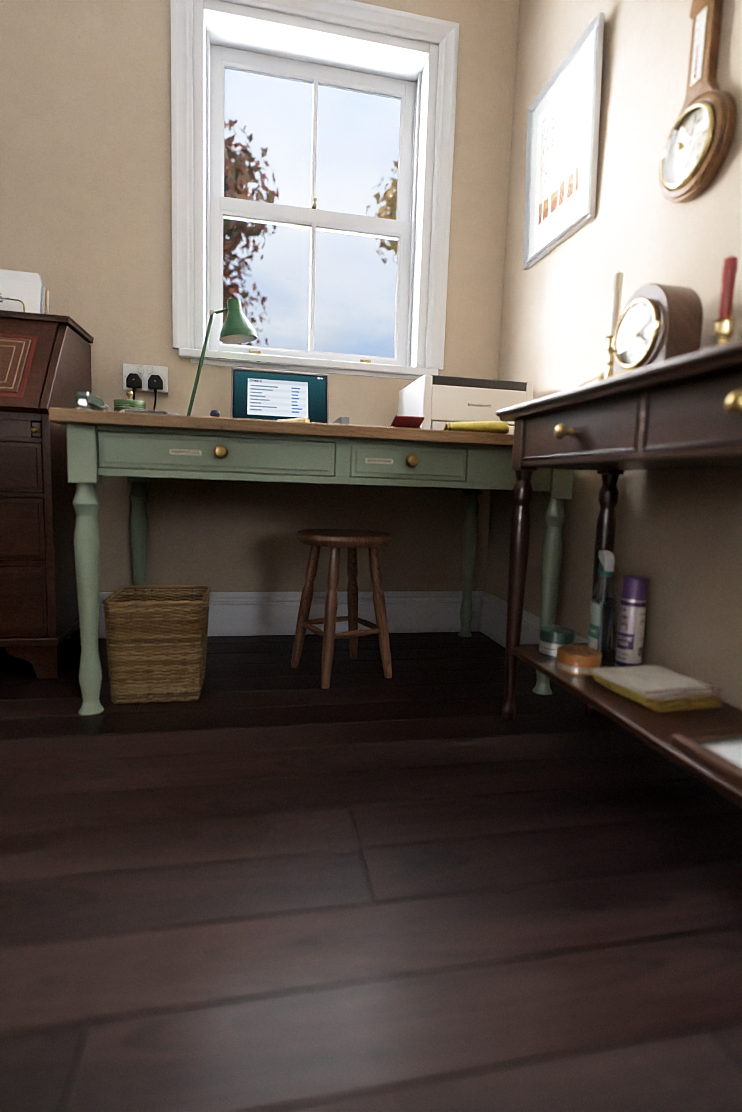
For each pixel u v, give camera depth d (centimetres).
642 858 96.4
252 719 147.1
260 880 87.8
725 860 96.7
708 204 127.3
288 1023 64.7
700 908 85.2
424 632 241.7
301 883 87.4
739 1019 67.2
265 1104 56.2
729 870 94.1
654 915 83.4
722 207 123.4
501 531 231.9
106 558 214.8
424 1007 67.3
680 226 135.6
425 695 168.4
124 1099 56.2
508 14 220.5
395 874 90.2
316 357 232.5
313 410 199.3
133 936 76.2
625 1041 64.0
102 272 203.0
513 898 85.9
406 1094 57.6
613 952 76.4
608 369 146.2
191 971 71.1
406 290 236.5
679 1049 63.3
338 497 229.7
